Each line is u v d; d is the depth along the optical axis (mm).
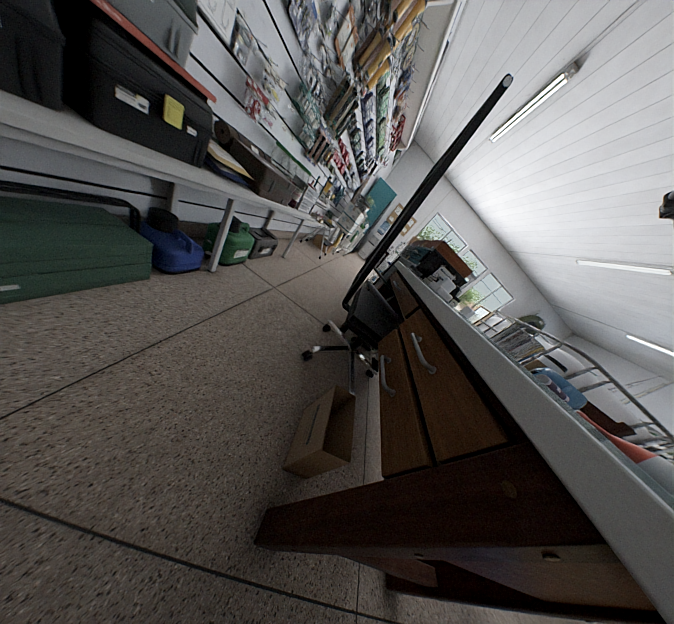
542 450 127
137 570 278
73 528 268
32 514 255
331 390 576
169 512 336
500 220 4049
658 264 2206
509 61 1787
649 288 2550
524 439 162
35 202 412
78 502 285
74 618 227
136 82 328
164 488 352
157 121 389
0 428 283
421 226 4937
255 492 434
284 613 339
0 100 228
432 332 361
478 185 3677
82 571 251
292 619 340
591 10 1218
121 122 348
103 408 370
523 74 1786
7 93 243
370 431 819
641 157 1607
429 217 4802
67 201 497
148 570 284
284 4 595
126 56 302
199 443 430
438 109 2923
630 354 4206
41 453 292
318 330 1117
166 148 436
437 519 161
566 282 3976
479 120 356
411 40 1295
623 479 95
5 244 328
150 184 634
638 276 2542
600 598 221
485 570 222
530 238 3746
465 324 275
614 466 100
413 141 4102
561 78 1563
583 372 1058
